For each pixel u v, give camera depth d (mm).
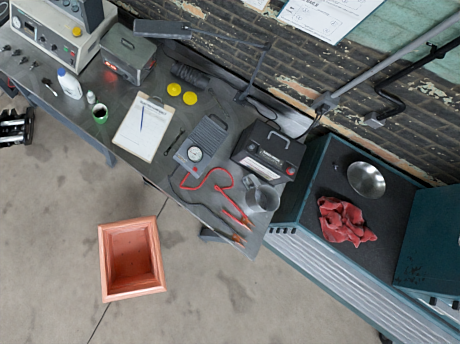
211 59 1693
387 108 1239
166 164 1497
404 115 1221
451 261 1076
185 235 2167
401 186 1410
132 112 1611
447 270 1071
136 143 1537
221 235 1350
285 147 1335
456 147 1191
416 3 902
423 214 1294
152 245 1939
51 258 2103
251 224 1388
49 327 1948
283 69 1415
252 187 1431
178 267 2085
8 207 2240
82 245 2136
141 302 2003
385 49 1059
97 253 2115
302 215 1350
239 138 1545
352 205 1343
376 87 1155
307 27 1140
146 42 1554
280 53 1351
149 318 1969
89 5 1426
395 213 1361
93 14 1506
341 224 1294
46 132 2483
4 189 2293
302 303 2015
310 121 1524
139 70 1500
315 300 2024
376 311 1531
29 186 2301
